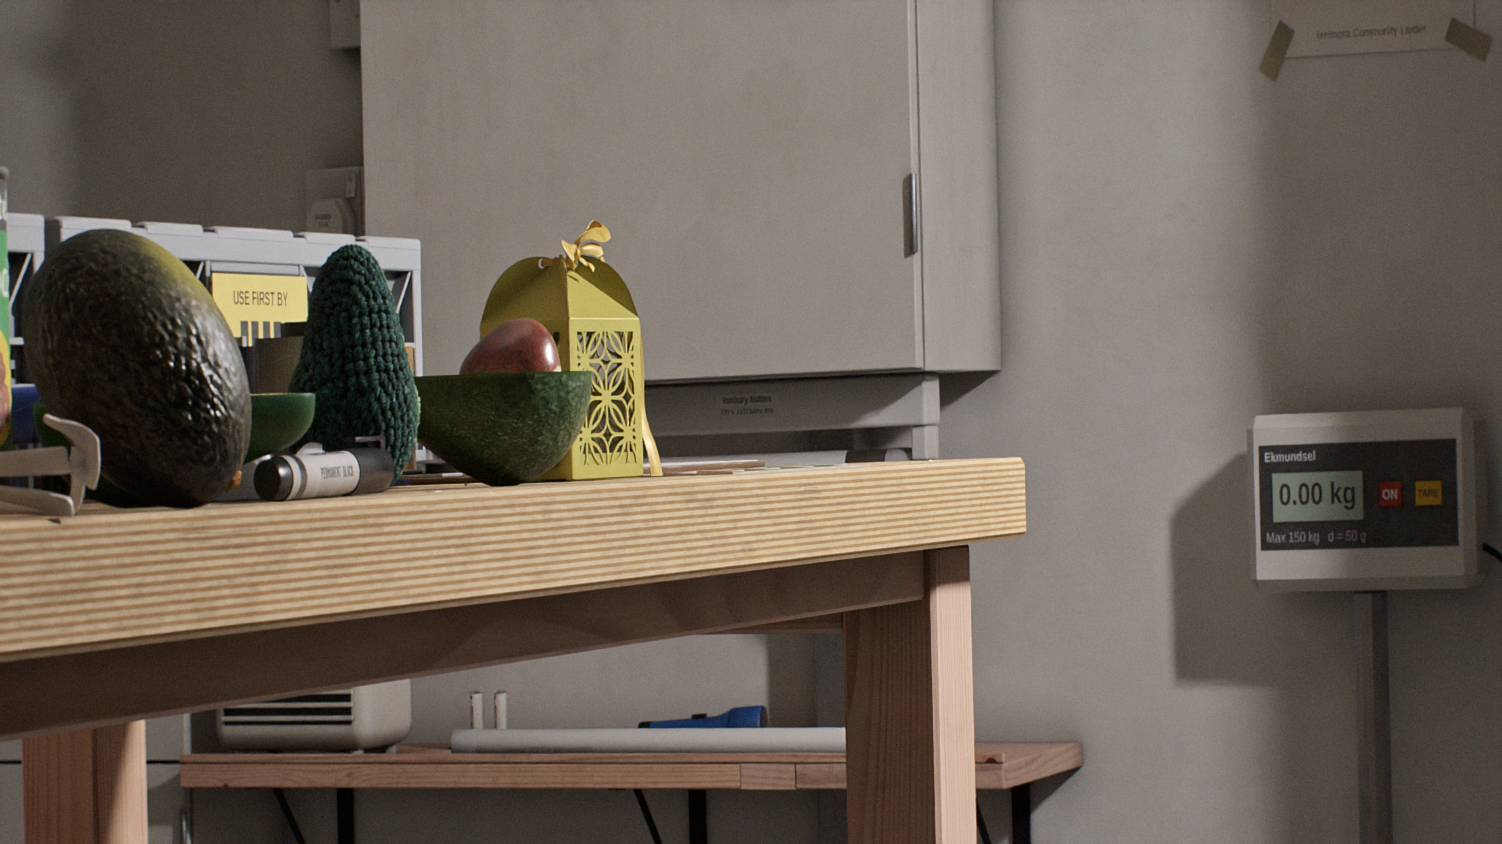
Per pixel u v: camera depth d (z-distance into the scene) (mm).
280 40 4214
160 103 4283
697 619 1896
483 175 3838
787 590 2001
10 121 4371
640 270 3763
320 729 3957
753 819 3978
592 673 4057
